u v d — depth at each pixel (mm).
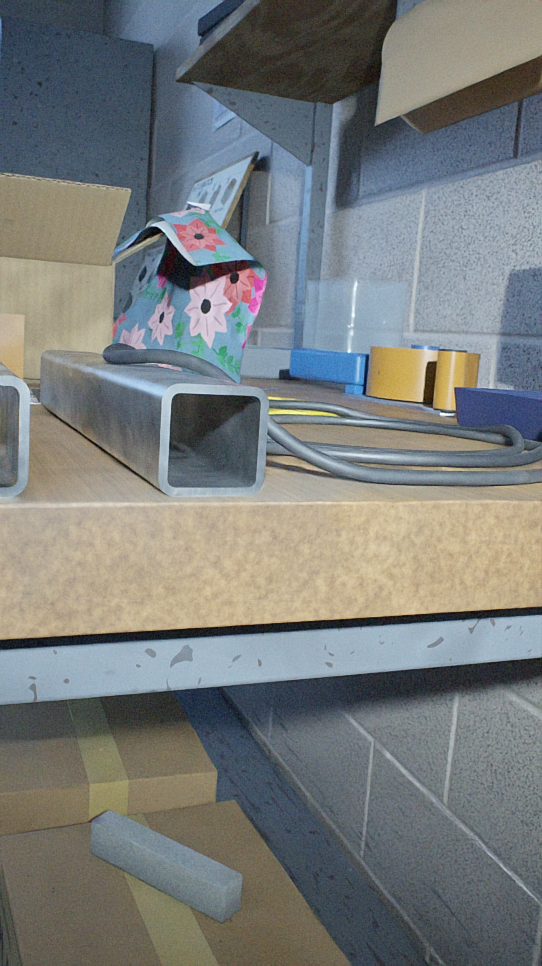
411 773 1220
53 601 275
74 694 319
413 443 508
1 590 268
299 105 1414
